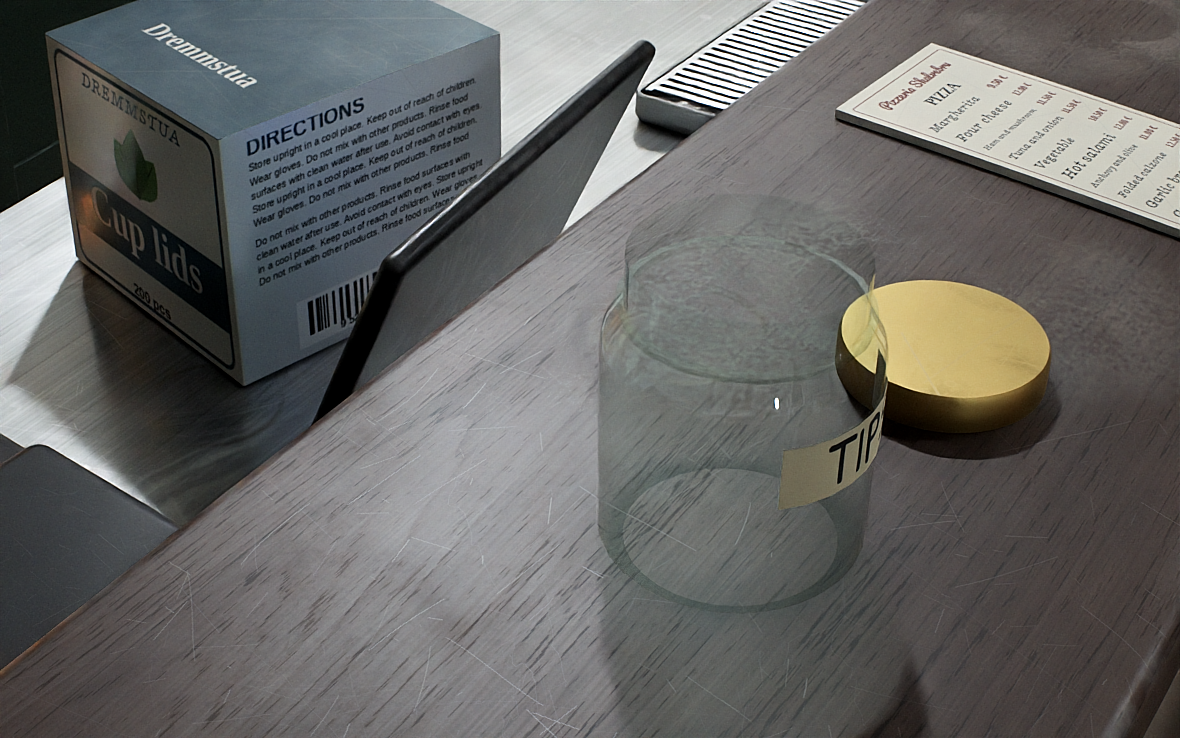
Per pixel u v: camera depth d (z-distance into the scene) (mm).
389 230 1092
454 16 1105
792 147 846
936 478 644
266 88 1023
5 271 1169
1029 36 959
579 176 962
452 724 544
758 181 819
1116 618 584
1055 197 814
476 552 609
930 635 578
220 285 1036
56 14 2804
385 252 1098
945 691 557
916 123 860
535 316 726
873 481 643
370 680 558
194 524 618
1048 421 673
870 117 864
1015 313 706
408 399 679
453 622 581
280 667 562
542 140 844
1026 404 672
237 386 1066
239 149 985
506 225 875
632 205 799
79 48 1070
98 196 1117
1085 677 561
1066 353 710
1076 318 731
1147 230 791
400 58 1055
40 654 563
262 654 567
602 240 775
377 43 1072
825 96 891
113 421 1036
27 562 743
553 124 855
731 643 575
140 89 1023
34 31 2775
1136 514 628
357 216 1069
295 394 1061
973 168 834
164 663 562
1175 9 1000
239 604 585
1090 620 583
